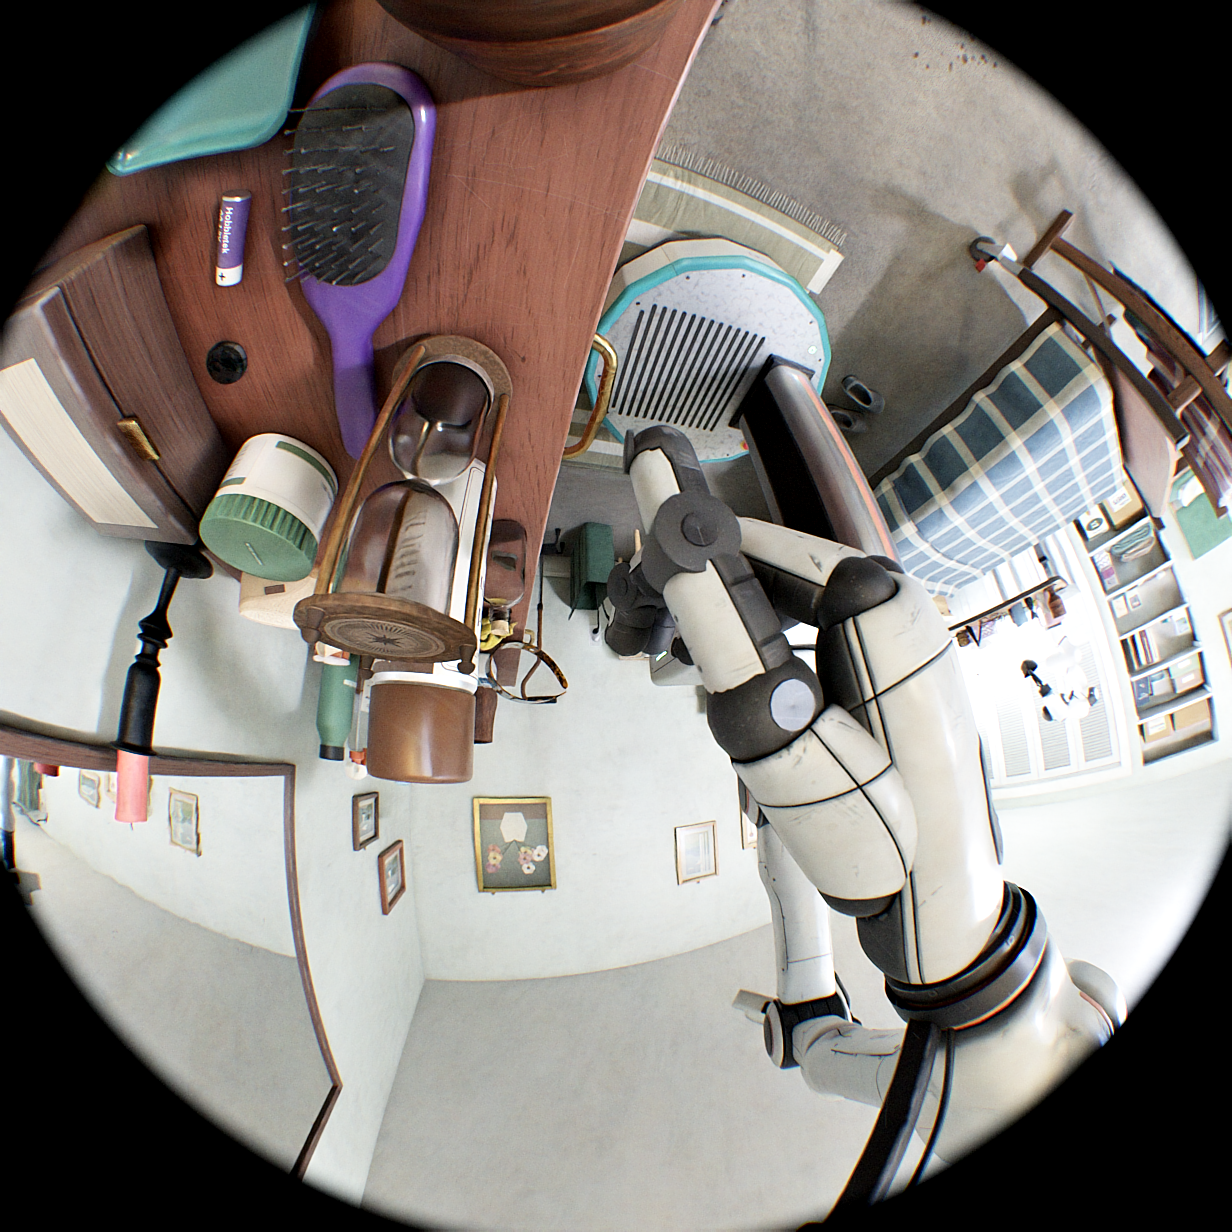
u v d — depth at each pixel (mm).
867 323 802
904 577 90
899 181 379
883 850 60
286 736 515
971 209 354
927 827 59
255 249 78
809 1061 131
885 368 942
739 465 1456
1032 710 1720
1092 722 1185
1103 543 1320
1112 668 1076
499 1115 334
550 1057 622
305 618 99
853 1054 95
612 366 238
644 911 1418
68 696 91
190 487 144
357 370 150
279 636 517
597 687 1853
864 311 767
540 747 1652
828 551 92
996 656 2136
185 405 118
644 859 1539
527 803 1518
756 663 82
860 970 836
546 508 312
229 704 361
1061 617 942
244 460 170
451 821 1391
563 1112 375
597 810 1594
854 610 81
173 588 192
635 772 1720
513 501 299
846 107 252
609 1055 641
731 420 912
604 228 116
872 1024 512
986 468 621
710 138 402
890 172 367
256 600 293
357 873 710
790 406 686
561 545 1939
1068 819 996
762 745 77
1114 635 1092
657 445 102
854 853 63
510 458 253
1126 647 1087
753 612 85
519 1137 263
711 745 1884
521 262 128
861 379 1004
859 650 77
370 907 728
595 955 1262
